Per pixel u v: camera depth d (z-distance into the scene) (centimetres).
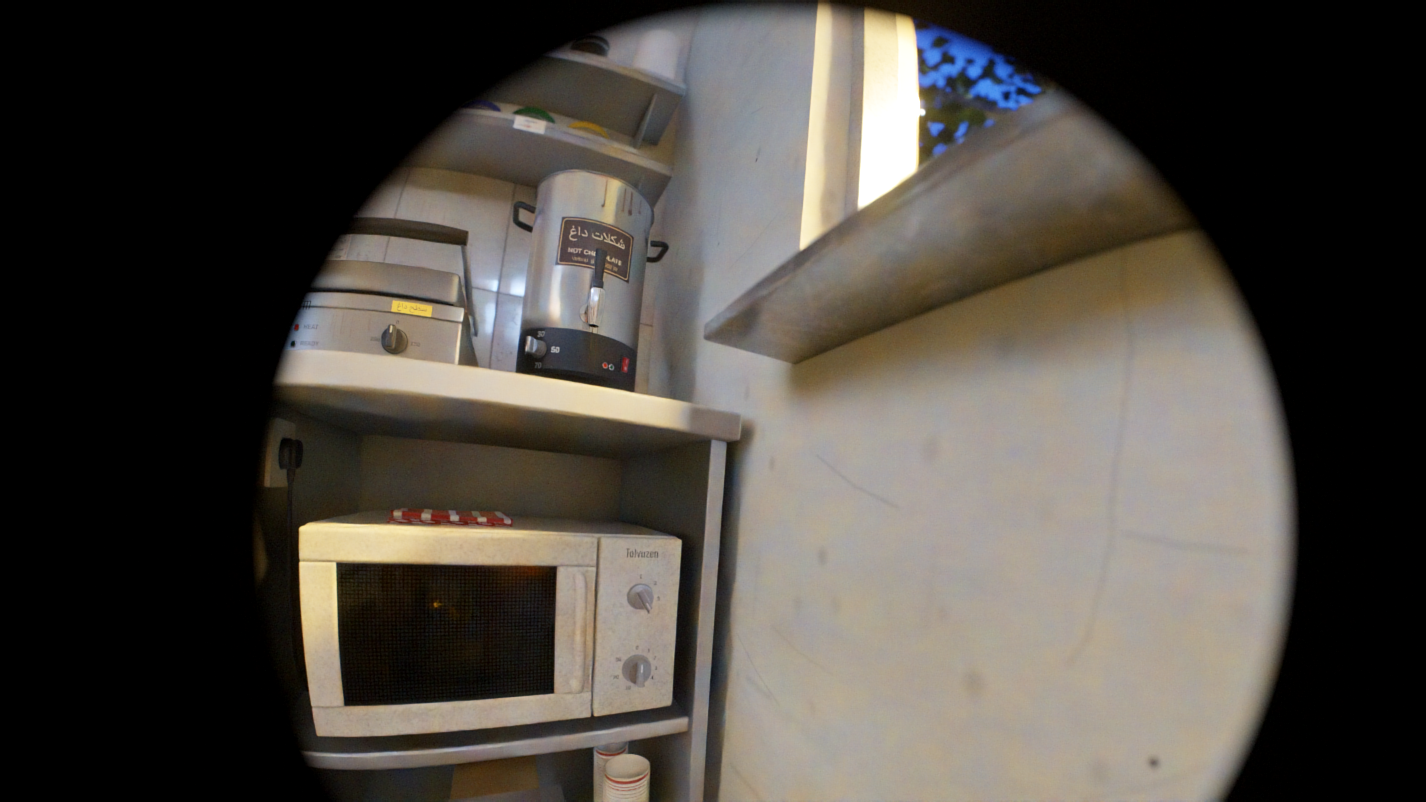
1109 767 24.0
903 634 38.8
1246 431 18.9
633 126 101.5
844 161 57.6
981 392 33.0
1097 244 24.6
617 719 63.2
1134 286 23.6
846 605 45.3
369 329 49.7
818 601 49.3
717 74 86.6
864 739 42.2
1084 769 25.3
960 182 21.6
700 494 65.5
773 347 50.3
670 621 63.9
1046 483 28.6
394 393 41.8
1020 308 30.2
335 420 62.1
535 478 101.7
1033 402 29.5
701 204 88.1
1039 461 29.0
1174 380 22.0
